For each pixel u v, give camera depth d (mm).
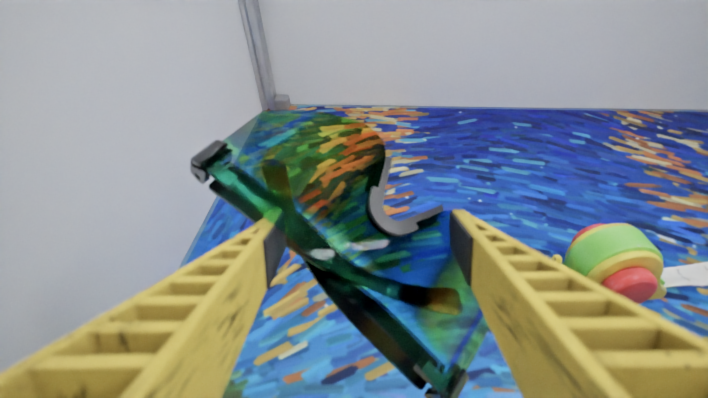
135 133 347
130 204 344
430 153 541
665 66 549
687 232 422
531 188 482
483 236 126
